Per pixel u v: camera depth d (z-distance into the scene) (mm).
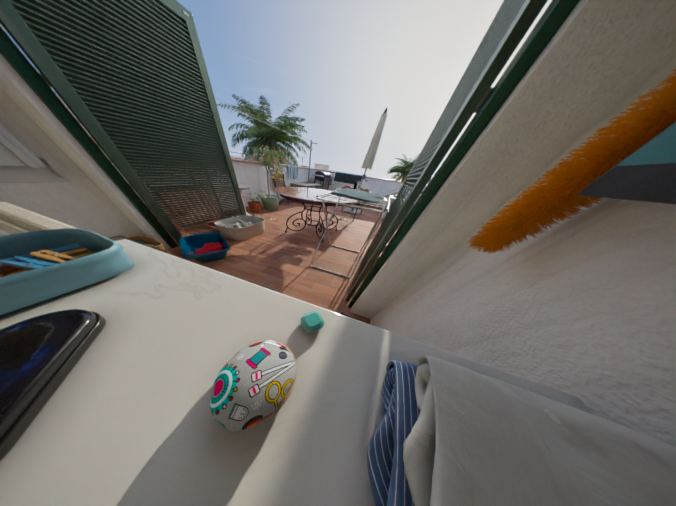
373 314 1035
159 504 88
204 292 224
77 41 739
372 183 4744
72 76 761
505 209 279
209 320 188
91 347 149
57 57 710
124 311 184
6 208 423
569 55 247
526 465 86
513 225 258
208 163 1467
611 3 214
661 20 211
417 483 82
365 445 118
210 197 1637
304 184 3755
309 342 181
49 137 868
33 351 122
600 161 193
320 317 197
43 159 858
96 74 812
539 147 321
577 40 238
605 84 254
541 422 108
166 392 129
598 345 174
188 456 103
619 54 235
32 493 86
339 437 120
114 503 87
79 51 749
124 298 199
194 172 1395
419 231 531
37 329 135
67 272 180
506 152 341
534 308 244
